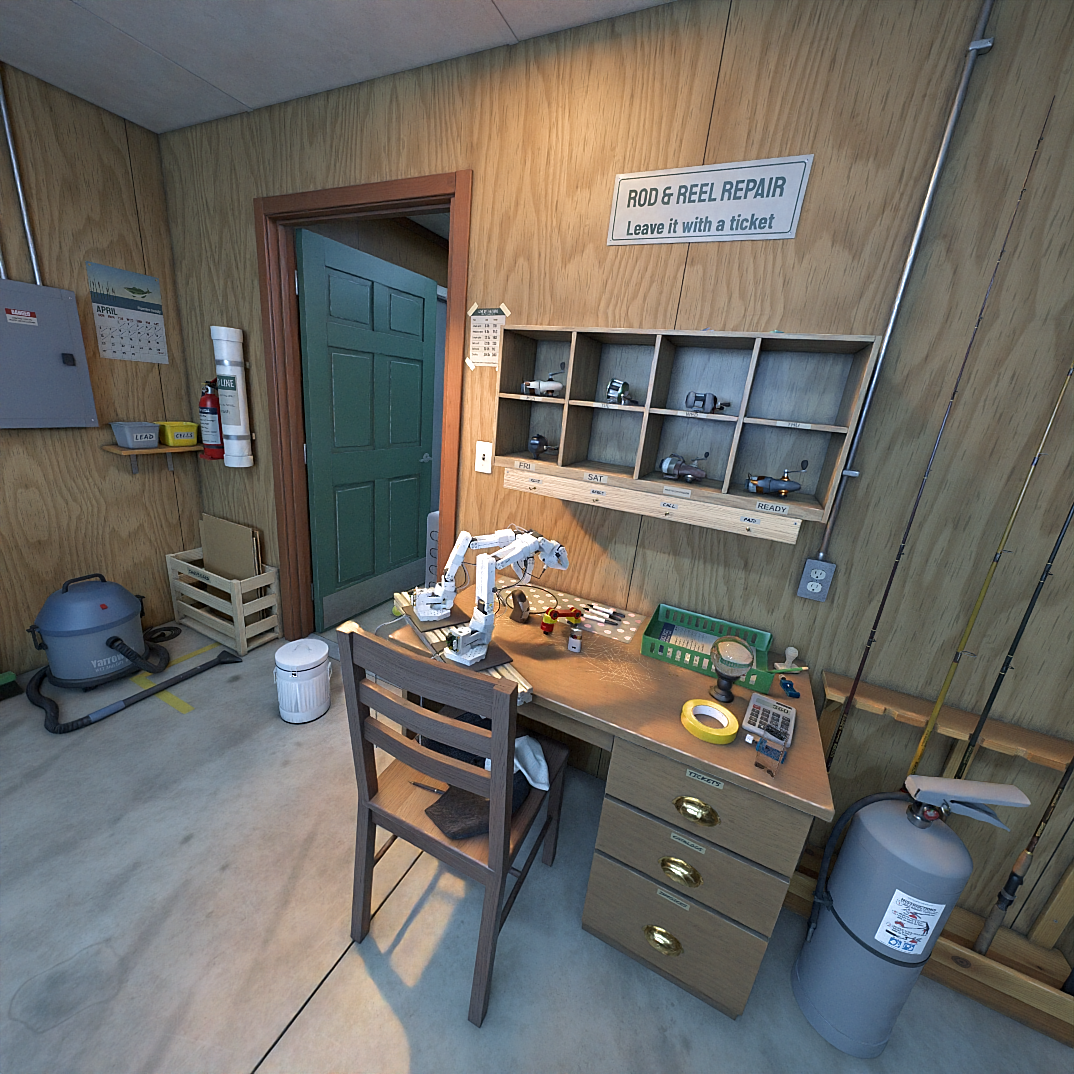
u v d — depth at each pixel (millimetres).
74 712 1898
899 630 1252
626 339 1287
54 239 1894
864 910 1017
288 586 2429
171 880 1322
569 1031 1087
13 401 1822
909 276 1069
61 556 2127
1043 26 913
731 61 1140
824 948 1109
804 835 912
